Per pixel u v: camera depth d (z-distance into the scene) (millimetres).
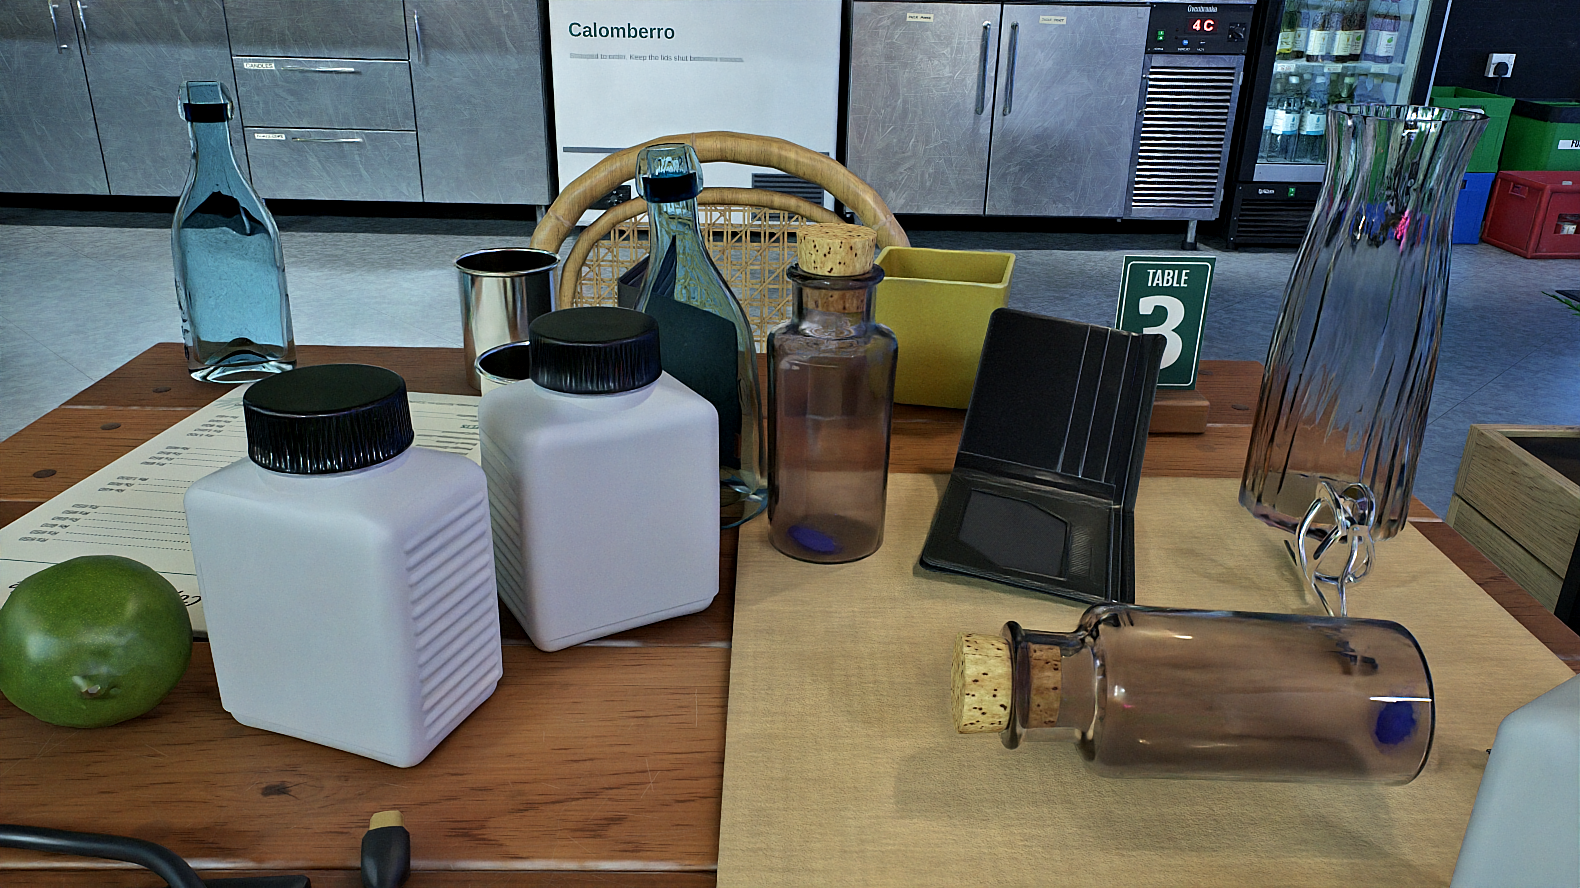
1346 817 411
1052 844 395
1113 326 3568
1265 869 387
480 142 4249
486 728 454
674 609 521
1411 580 568
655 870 390
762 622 520
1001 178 4294
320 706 425
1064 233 4722
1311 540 604
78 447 691
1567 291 4015
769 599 538
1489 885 309
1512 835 301
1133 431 641
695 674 490
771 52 4125
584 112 4197
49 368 3032
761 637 508
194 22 4088
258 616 419
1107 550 572
